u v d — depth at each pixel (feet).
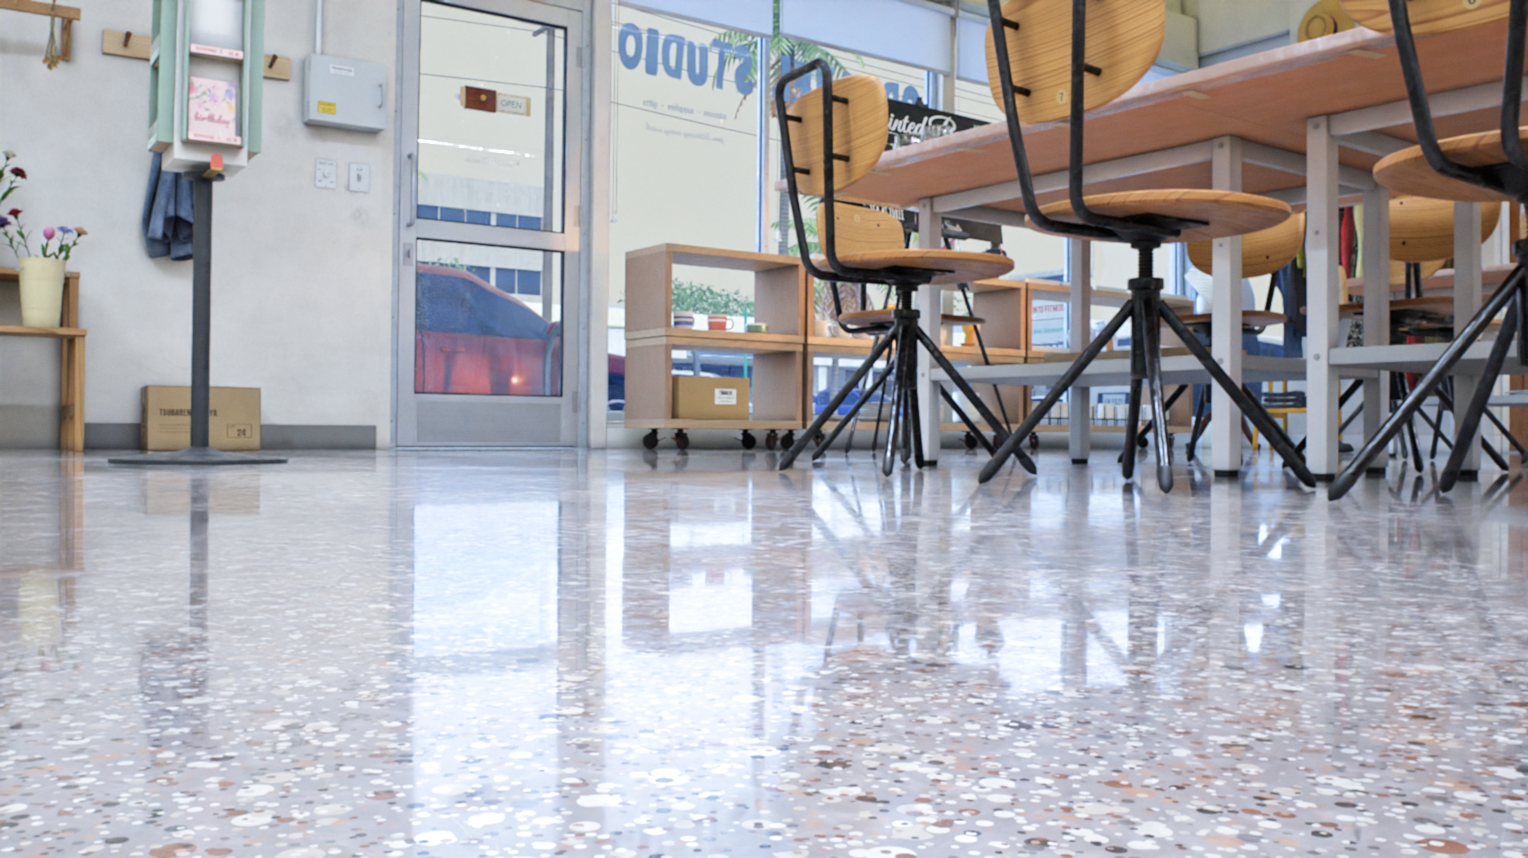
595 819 0.948
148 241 15.565
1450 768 1.093
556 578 2.489
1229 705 1.359
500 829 0.920
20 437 14.926
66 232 13.764
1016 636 1.823
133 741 1.154
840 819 0.954
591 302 19.433
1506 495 6.240
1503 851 0.870
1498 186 5.383
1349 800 1.000
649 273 18.750
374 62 17.418
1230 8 27.195
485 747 1.159
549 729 1.233
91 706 1.294
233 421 15.293
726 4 20.836
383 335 17.519
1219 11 27.427
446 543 3.219
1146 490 6.582
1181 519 4.351
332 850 0.866
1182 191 6.308
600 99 19.462
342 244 17.181
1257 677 1.516
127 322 15.617
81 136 15.292
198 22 9.745
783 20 21.510
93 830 0.895
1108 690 1.440
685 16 20.358
